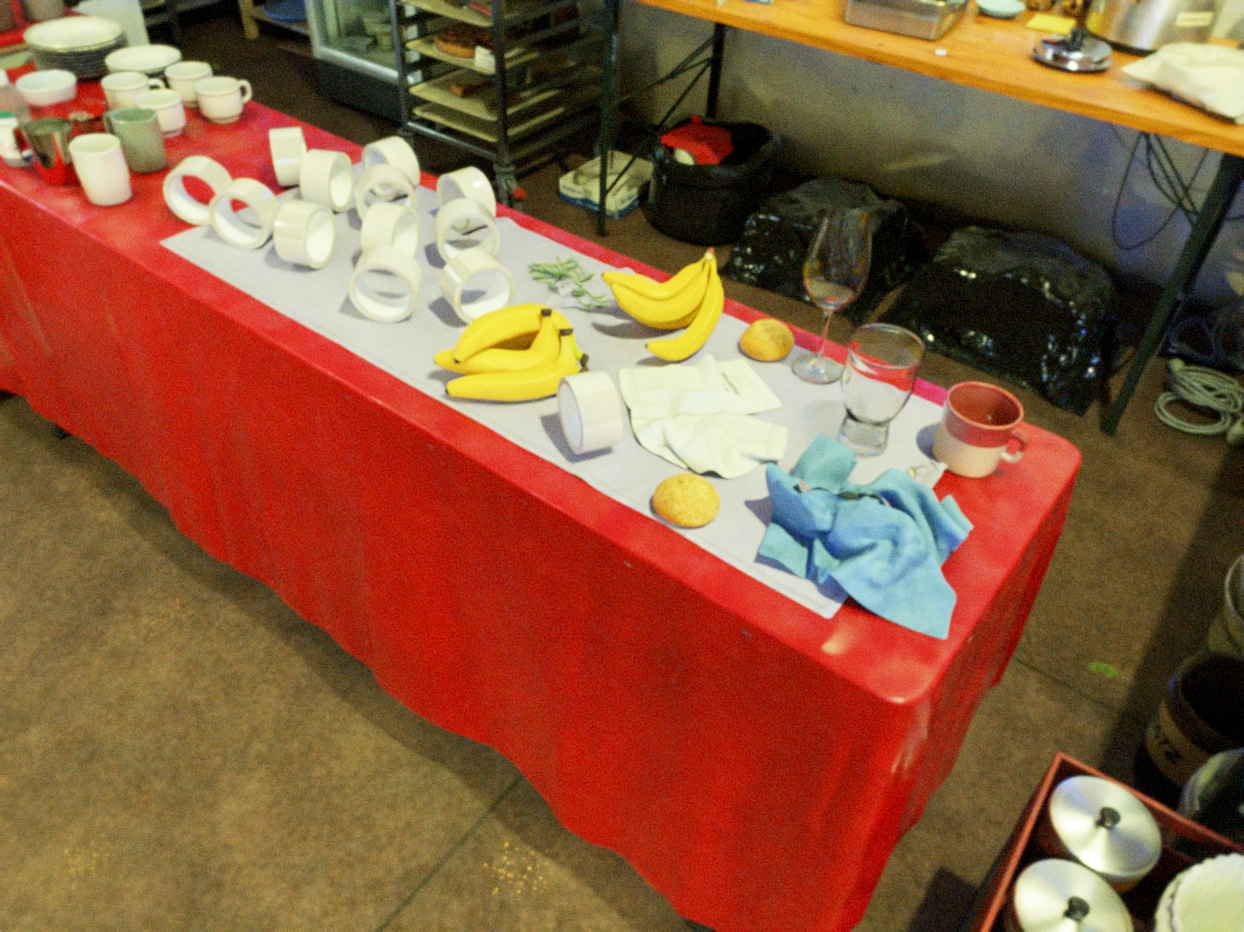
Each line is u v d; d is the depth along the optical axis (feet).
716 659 3.477
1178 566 7.009
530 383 4.051
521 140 12.264
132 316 5.219
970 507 3.734
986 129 10.044
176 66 6.392
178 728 5.713
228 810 5.337
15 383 7.240
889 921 5.007
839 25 7.985
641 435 3.934
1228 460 7.943
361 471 4.447
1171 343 9.062
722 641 3.412
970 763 5.725
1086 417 8.314
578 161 11.852
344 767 5.560
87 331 5.828
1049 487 3.838
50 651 6.095
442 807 5.395
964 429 3.726
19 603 6.375
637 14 11.823
